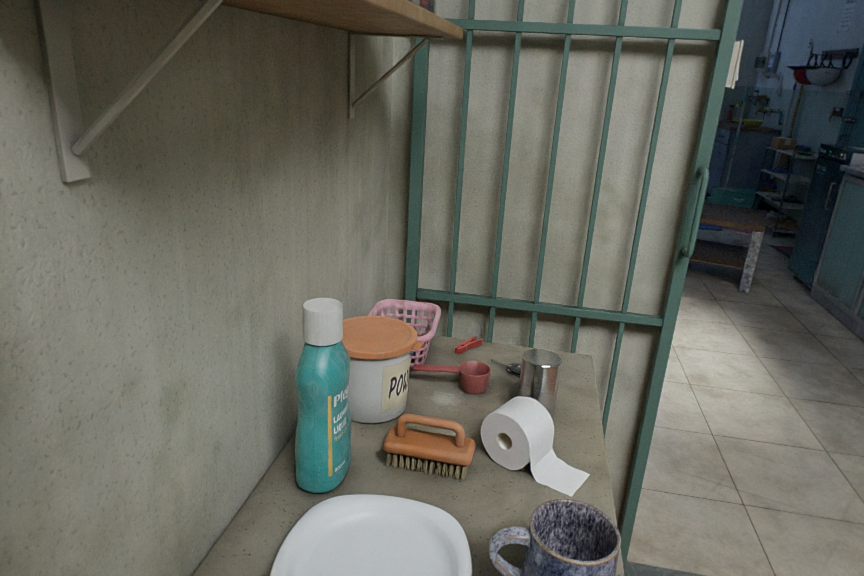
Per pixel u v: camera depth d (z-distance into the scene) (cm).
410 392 98.8
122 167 46.8
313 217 88.3
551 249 128.8
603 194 123.0
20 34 36.6
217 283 63.1
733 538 177.5
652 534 177.3
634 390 135.8
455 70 120.6
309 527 66.3
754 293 386.2
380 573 62.5
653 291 127.7
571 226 126.4
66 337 43.0
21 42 36.7
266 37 67.7
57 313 41.9
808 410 250.1
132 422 51.6
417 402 96.0
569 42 111.4
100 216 45.0
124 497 51.7
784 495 197.4
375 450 83.5
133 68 46.7
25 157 37.9
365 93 97.3
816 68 494.7
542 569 56.7
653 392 130.2
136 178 48.5
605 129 115.2
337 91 92.4
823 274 368.2
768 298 378.6
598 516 61.1
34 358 40.4
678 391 259.5
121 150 46.4
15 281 38.2
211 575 62.1
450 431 88.8
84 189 43.1
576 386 103.6
